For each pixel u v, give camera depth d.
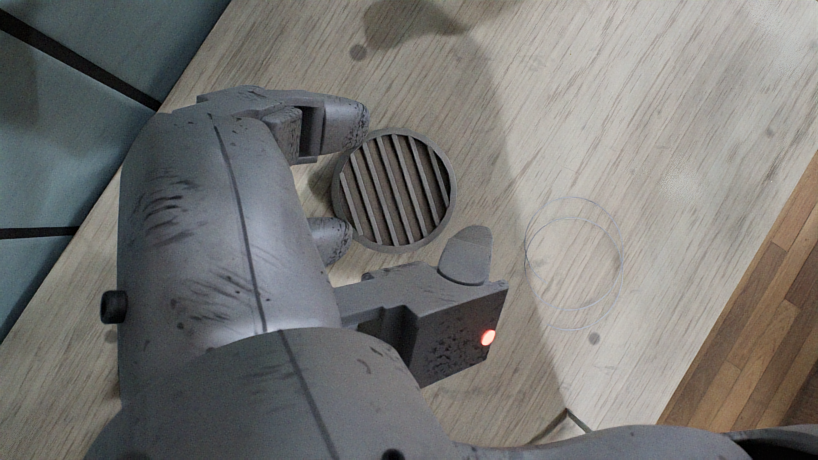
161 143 0.104
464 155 0.313
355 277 0.307
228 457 0.053
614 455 0.066
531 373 0.319
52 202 0.272
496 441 0.317
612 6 0.323
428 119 0.311
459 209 0.313
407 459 0.056
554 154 0.320
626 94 0.324
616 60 0.323
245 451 0.054
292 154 0.169
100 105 0.260
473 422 0.315
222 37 0.298
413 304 0.117
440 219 0.283
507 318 0.317
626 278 0.325
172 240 0.085
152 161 0.098
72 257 0.290
